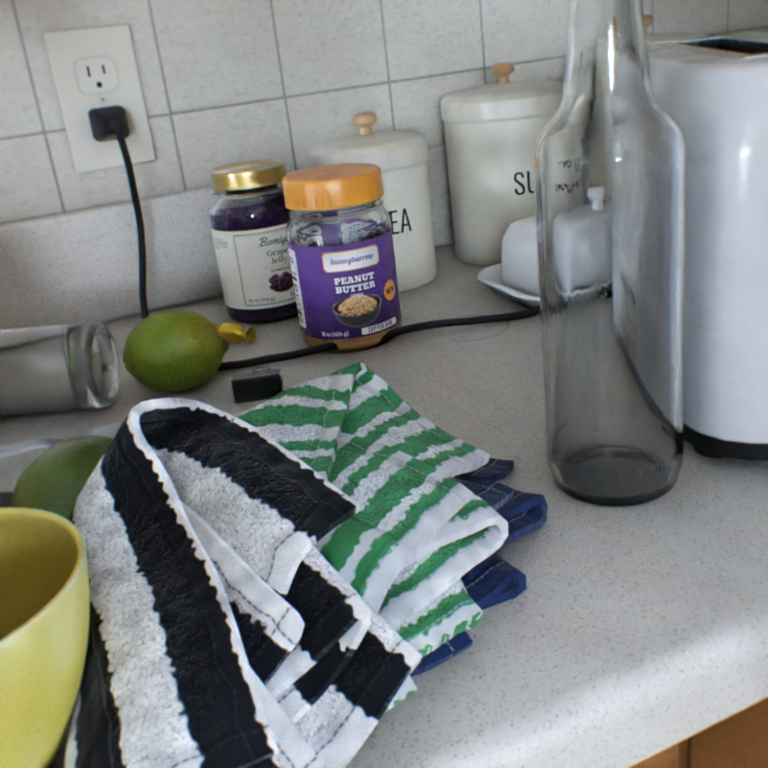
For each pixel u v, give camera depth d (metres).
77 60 0.752
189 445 0.360
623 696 0.319
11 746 0.271
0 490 0.516
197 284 0.832
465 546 0.351
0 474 0.536
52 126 0.762
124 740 0.277
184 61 0.792
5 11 0.723
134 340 0.603
